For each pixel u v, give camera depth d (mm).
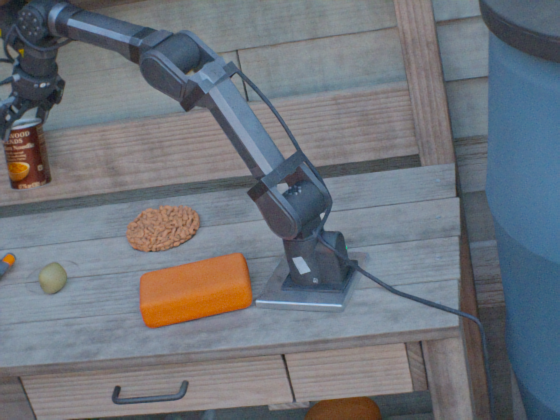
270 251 1952
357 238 1931
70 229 2154
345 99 2079
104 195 2328
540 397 1773
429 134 2055
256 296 1849
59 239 2131
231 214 2080
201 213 2105
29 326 1907
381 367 1776
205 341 1776
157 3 2108
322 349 1733
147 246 2017
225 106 1733
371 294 1791
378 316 1740
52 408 1896
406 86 2052
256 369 1803
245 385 1822
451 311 1705
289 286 1822
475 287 2273
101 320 1880
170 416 2112
